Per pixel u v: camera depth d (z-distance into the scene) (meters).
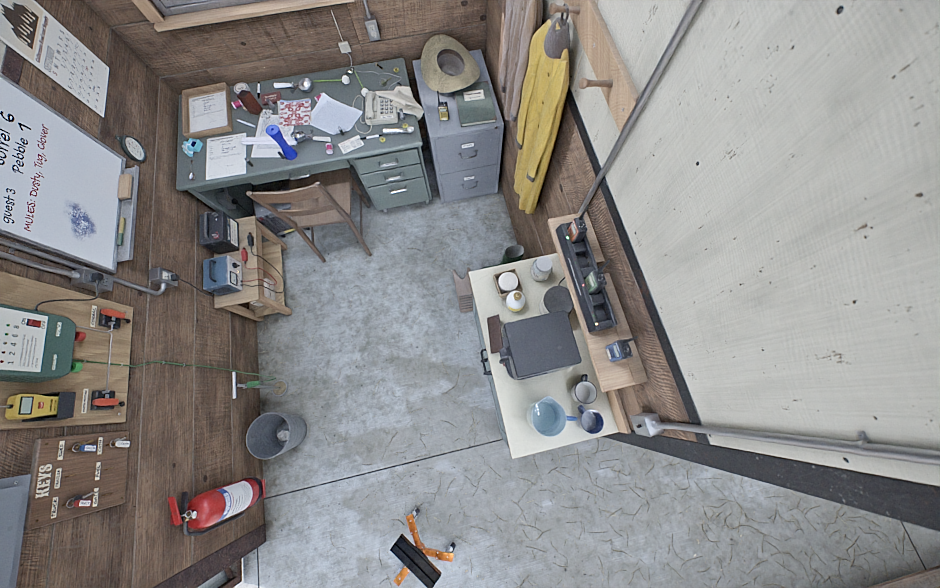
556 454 2.219
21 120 1.259
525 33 1.257
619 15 0.872
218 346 2.029
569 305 1.439
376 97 2.080
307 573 2.026
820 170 0.501
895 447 0.472
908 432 0.465
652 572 2.033
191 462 1.675
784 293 0.597
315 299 2.518
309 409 2.294
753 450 0.744
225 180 1.953
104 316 1.373
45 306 1.202
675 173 0.796
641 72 0.837
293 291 2.536
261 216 2.389
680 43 0.702
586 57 1.072
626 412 1.346
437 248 2.641
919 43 0.379
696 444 0.939
